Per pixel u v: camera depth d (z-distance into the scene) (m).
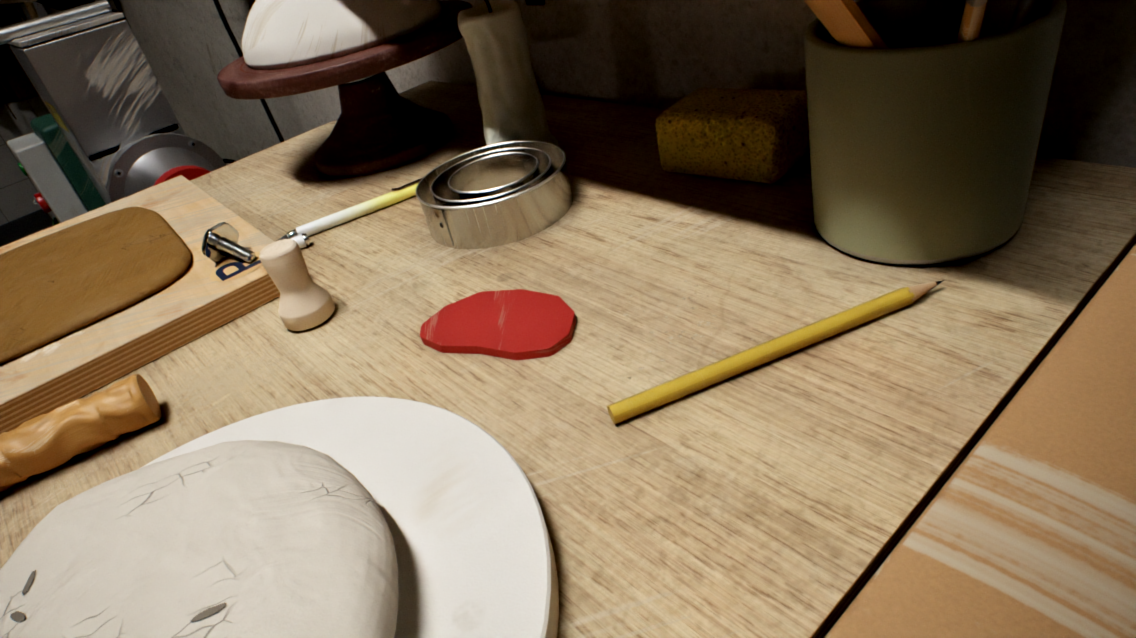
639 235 0.414
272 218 0.567
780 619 0.205
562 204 0.454
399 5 0.546
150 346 0.409
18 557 0.230
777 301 0.332
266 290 0.440
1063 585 0.126
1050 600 0.124
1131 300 0.182
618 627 0.213
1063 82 0.377
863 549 0.218
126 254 0.500
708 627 0.207
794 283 0.341
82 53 0.994
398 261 0.453
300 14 0.529
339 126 0.624
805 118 0.431
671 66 0.571
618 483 0.260
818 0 0.277
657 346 0.323
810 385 0.281
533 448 0.285
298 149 0.716
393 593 0.201
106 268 0.485
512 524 0.237
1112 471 0.143
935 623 0.125
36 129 1.160
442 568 0.228
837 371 0.285
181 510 0.224
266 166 0.690
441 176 0.484
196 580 0.198
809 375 0.286
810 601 0.207
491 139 0.530
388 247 0.474
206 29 1.422
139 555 0.211
